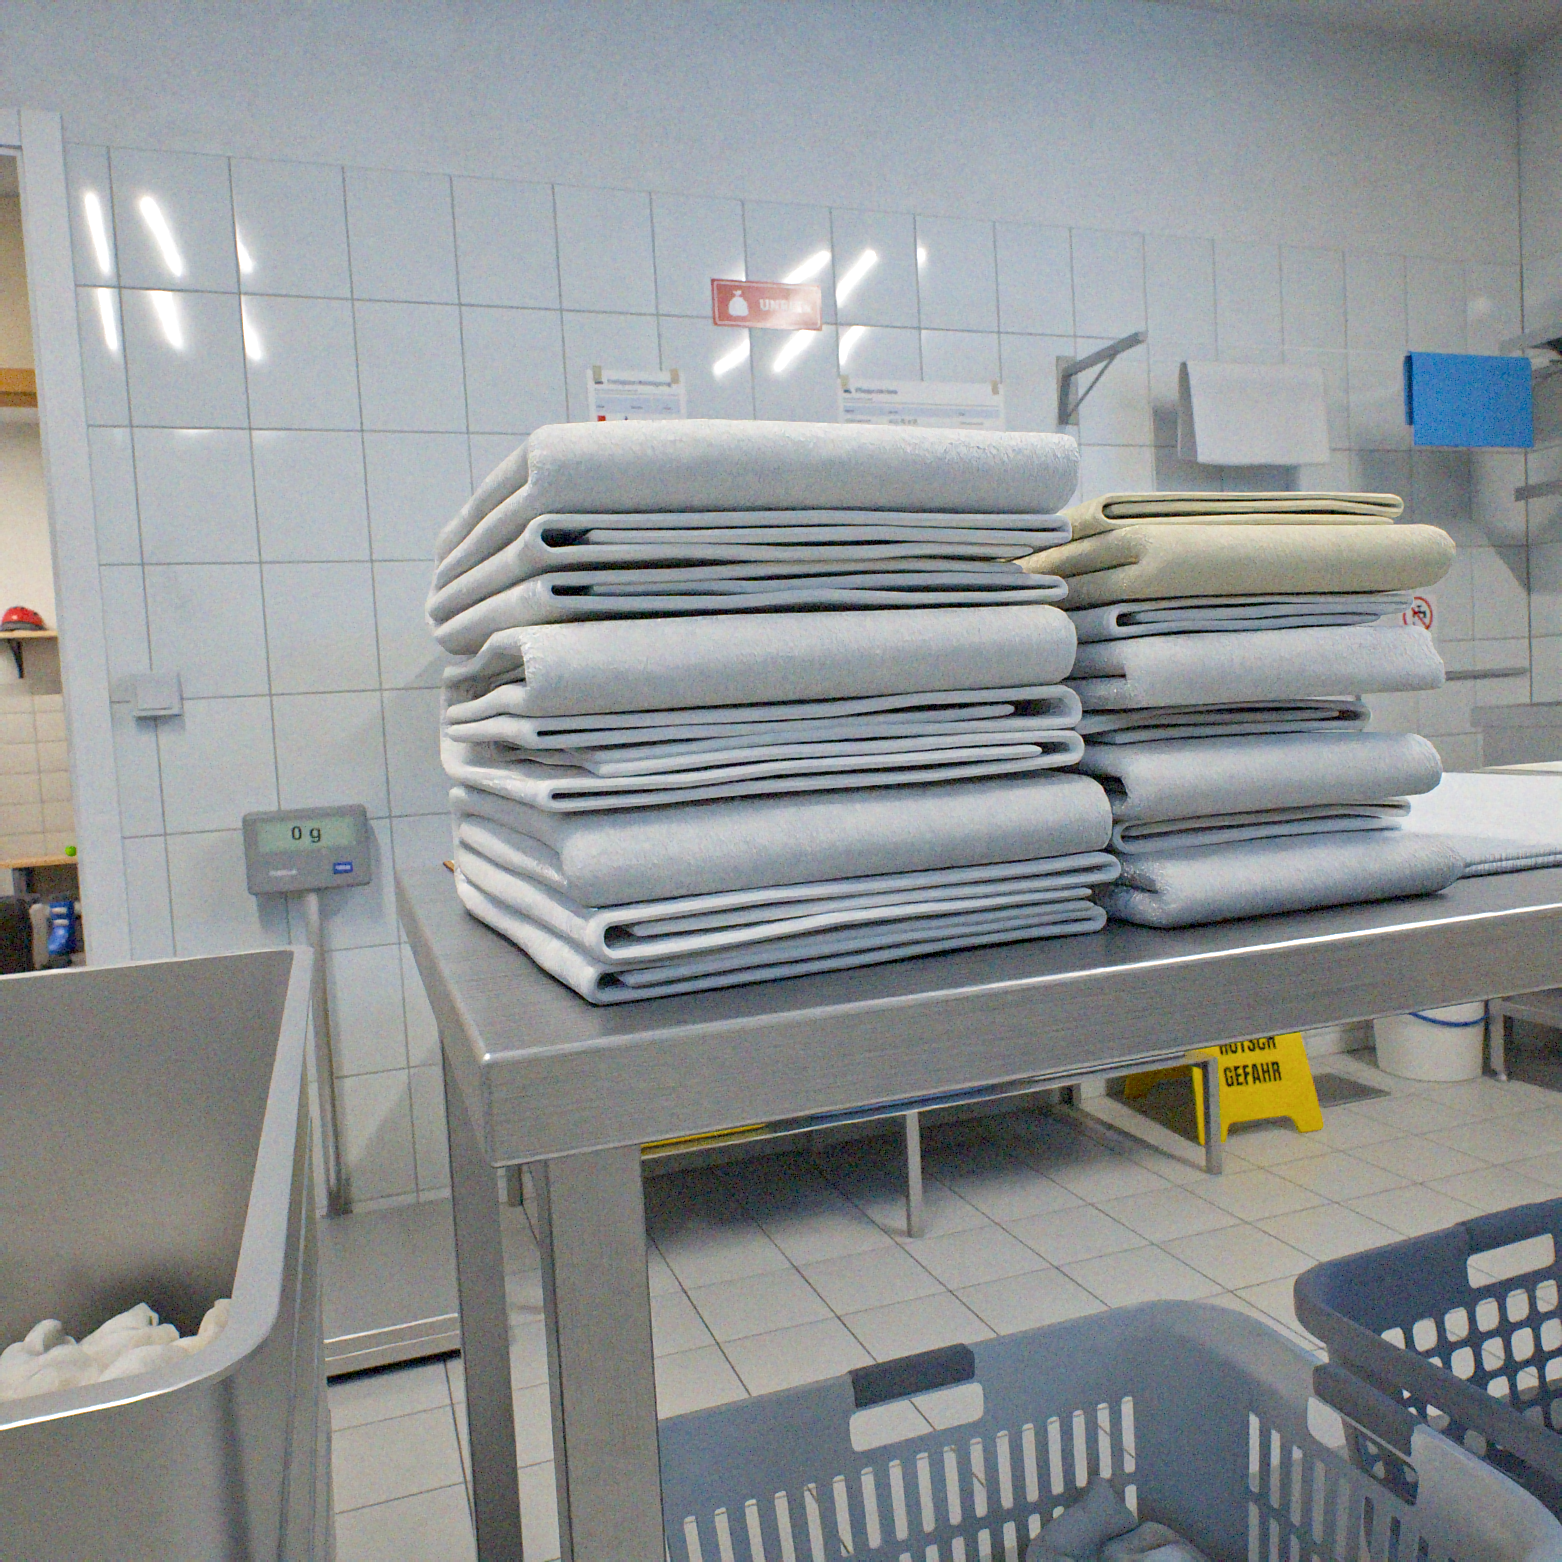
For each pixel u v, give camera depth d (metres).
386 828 2.511
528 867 0.560
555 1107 0.428
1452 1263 1.214
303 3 2.412
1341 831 0.629
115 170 2.314
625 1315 0.461
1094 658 0.583
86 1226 1.084
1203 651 0.562
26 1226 1.069
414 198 2.489
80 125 2.294
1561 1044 3.249
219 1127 1.118
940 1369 1.034
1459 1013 3.024
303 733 2.454
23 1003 1.065
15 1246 1.067
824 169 2.773
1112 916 0.601
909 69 2.832
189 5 2.347
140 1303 1.100
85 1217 1.084
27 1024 1.066
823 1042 0.460
